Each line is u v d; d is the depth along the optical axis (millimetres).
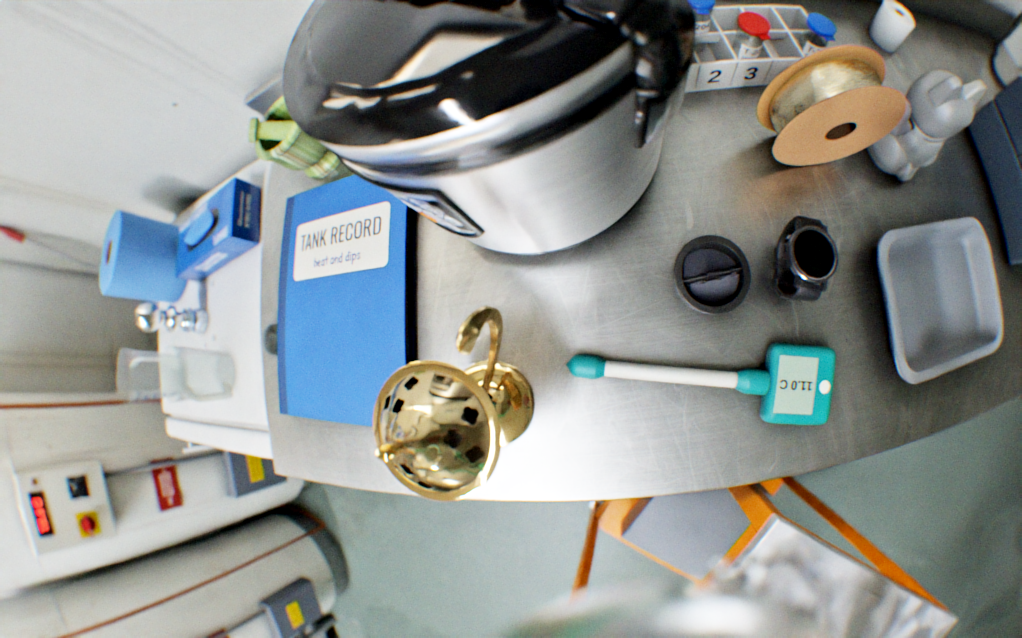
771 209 290
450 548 1305
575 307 340
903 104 154
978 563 522
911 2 192
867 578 200
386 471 388
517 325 355
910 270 234
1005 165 145
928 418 217
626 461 316
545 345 346
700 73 286
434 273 386
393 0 145
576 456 329
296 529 1350
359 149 148
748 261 295
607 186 223
